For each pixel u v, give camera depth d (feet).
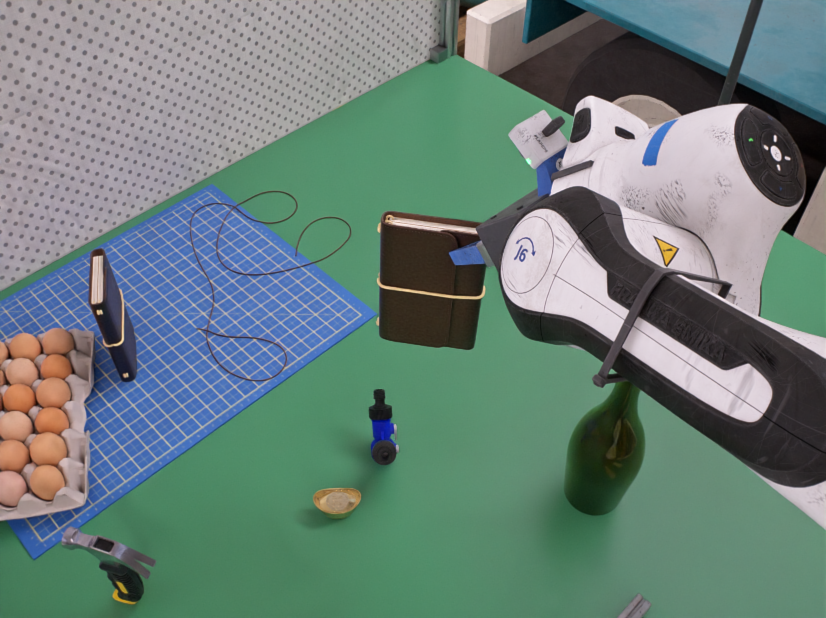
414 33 5.671
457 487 3.615
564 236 1.567
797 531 3.479
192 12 4.292
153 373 4.003
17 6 3.603
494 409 3.896
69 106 4.073
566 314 1.546
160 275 4.448
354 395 3.942
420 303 2.859
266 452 3.724
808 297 4.402
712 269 1.684
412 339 3.005
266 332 4.186
